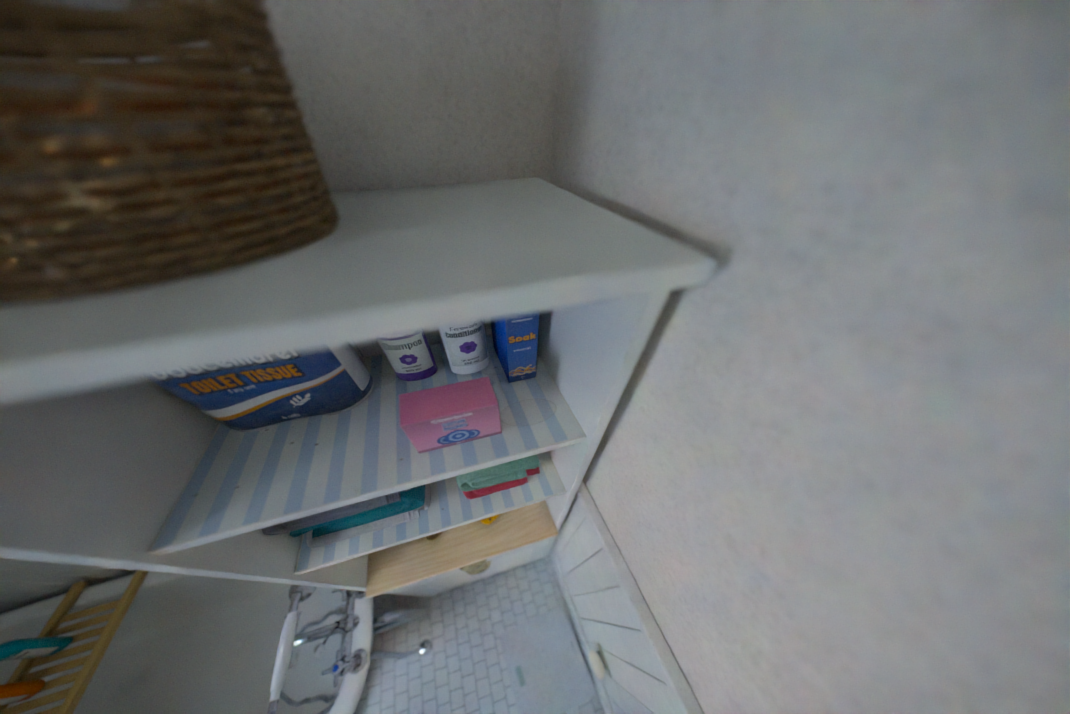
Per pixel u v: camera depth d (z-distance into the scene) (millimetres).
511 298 166
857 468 174
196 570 367
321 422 449
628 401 405
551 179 457
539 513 887
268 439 427
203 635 1167
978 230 116
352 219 276
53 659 829
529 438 420
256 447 418
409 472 384
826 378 177
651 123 252
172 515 349
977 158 113
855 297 156
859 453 171
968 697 153
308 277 180
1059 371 108
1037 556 122
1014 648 134
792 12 151
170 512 352
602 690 1032
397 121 361
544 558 1450
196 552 370
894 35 123
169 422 380
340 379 420
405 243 223
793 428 203
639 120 263
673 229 258
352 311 149
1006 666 138
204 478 383
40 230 138
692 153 223
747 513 260
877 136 135
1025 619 129
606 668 894
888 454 159
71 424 287
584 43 307
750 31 170
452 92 355
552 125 408
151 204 181
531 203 308
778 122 168
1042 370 111
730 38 180
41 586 940
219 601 1202
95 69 120
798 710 261
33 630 952
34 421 264
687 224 243
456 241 224
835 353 170
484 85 358
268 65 175
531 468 602
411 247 216
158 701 1039
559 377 474
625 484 481
